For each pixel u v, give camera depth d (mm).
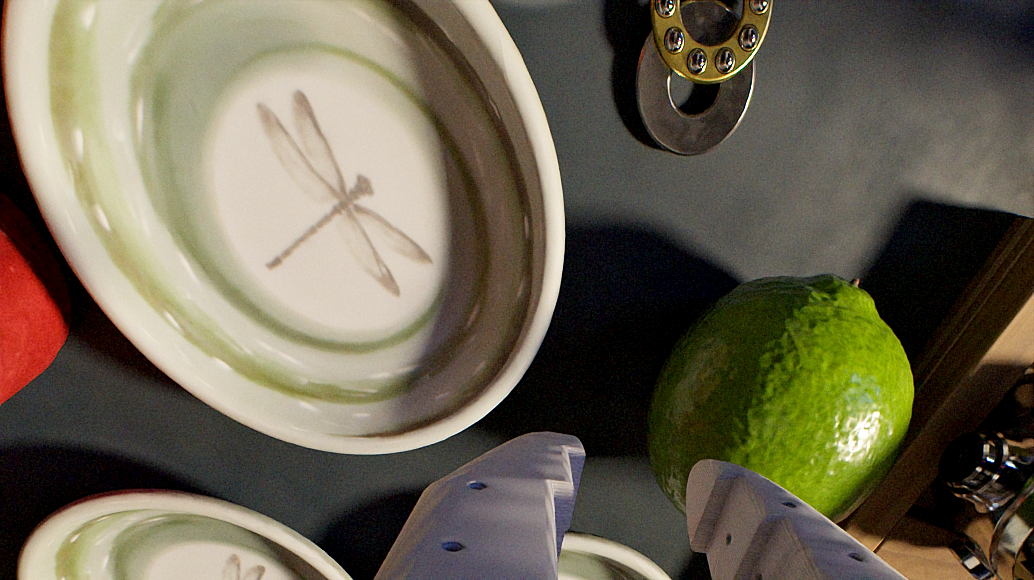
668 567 201
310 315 134
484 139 113
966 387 142
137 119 108
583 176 128
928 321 153
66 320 136
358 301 133
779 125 124
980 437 136
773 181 130
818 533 58
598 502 182
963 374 141
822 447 113
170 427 158
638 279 142
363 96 110
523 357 129
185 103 109
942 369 148
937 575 183
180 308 126
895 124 125
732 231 136
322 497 175
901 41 116
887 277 145
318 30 103
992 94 123
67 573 168
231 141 113
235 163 116
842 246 140
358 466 169
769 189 131
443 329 137
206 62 105
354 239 125
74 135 104
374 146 115
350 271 129
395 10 100
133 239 118
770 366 109
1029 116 126
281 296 131
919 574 182
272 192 119
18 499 169
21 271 119
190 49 104
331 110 111
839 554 56
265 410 135
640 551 196
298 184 118
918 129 126
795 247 139
